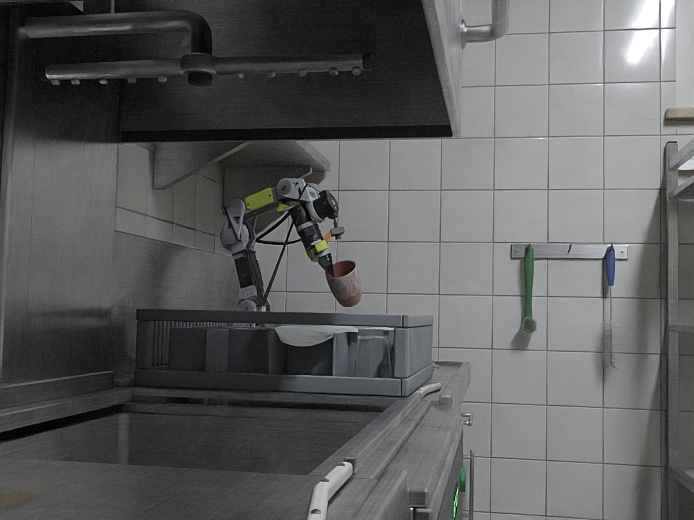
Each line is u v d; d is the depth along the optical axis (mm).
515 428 2280
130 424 1354
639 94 2283
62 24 1111
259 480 664
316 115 1376
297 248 2430
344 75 1372
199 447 1330
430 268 2354
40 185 1192
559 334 2276
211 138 1403
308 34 1389
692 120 2254
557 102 2322
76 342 1299
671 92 2268
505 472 2276
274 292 2434
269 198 2072
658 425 2212
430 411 1223
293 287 2424
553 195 2306
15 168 1102
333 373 1406
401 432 955
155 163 1880
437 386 1493
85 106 1319
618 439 2228
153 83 1434
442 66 958
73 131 1283
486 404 2299
